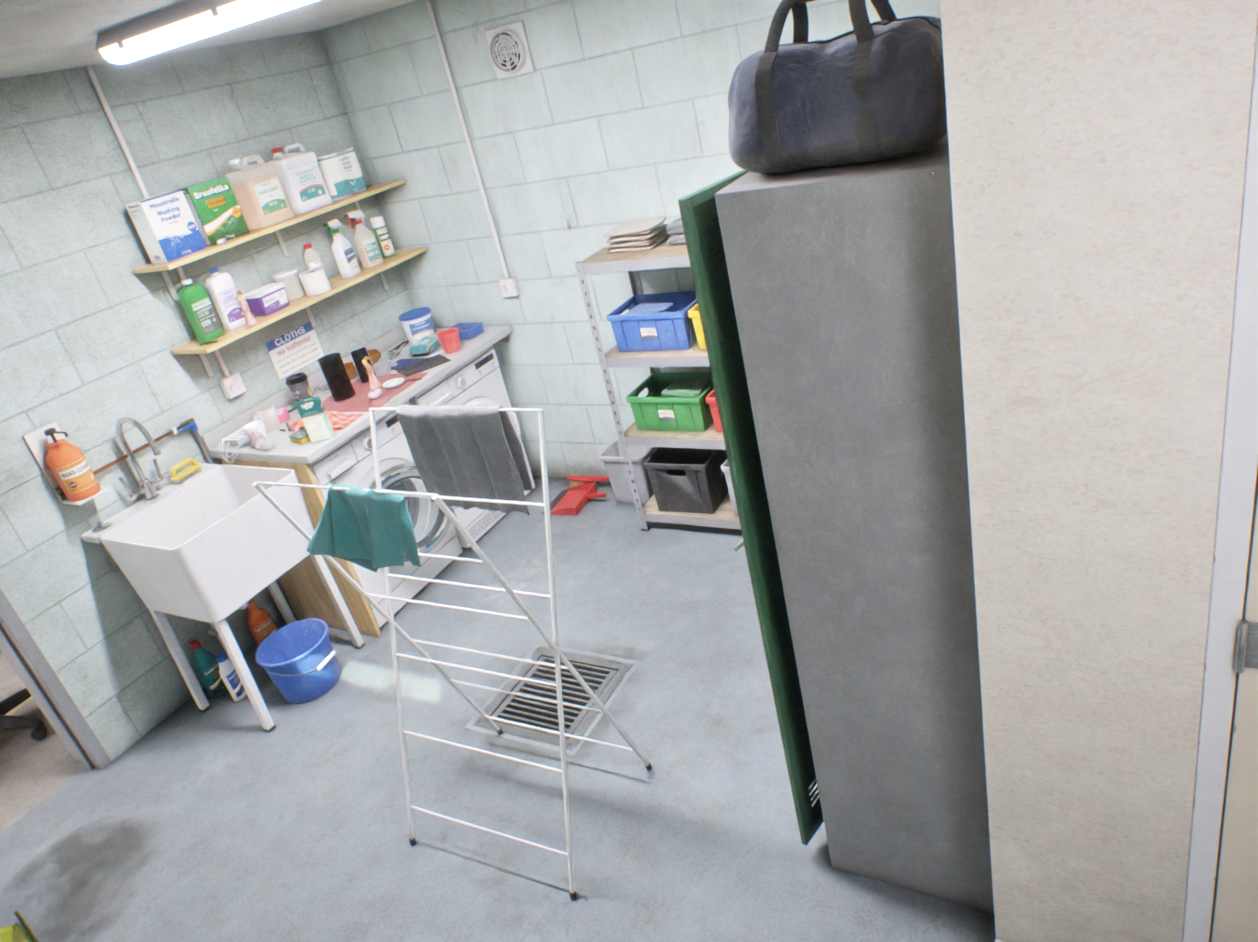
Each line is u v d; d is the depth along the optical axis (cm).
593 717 306.5
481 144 401.8
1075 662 156.0
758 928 224.1
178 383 360.1
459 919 245.3
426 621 383.6
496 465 238.0
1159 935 177.4
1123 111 113.5
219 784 317.4
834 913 223.3
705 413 375.7
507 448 232.8
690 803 264.2
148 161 346.1
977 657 180.1
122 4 207.6
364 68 411.8
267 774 316.7
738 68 157.3
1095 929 184.7
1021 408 138.5
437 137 411.3
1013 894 191.0
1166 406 128.3
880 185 143.9
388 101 414.5
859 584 185.2
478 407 231.9
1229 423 125.5
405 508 203.6
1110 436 134.2
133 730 349.4
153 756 340.1
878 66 140.3
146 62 343.9
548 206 401.1
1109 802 167.3
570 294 419.2
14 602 310.9
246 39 371.6
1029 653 159.6
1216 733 149.9
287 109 399.9
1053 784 171.5
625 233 352.8
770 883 234.7
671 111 352.1
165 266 330.4
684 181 364.0
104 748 339.9
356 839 279.8
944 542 170.7
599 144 374.0
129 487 344.4
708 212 170.3
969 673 183.0
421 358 424.4
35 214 312.1
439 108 403.0
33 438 313.0
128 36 238.7
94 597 334.5
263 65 388.4
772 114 150.5
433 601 397.0
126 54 244.5
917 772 203.5
